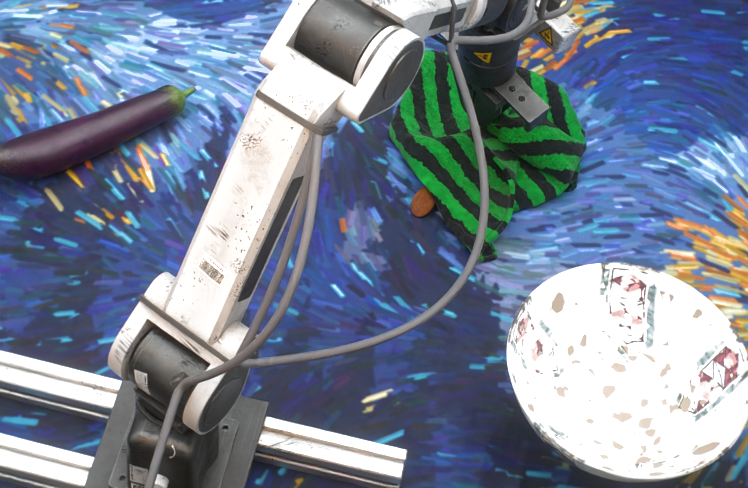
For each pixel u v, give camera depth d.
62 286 1.396
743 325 1.454
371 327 1.406
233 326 1.138
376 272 1.446
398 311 1.421
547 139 1.508
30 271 1.403
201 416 1.135
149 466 1.192
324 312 1.411
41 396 1.300
